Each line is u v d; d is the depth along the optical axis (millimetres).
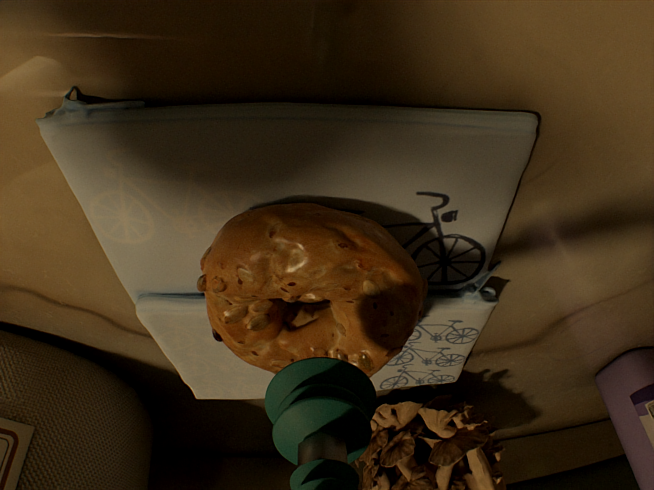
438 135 123
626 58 122
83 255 143
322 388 92
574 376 339
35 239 131
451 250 170
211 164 115
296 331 150
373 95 121
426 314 183
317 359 97
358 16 102
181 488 316
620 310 260
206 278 122
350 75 115
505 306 225
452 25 108
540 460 446
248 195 127
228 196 125
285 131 112
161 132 103
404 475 244
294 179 127
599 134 146
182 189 119
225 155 113
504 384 316
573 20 111
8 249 130
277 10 96
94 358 201
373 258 126
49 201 120
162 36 93
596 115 139
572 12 109
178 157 110
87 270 149
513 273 203
